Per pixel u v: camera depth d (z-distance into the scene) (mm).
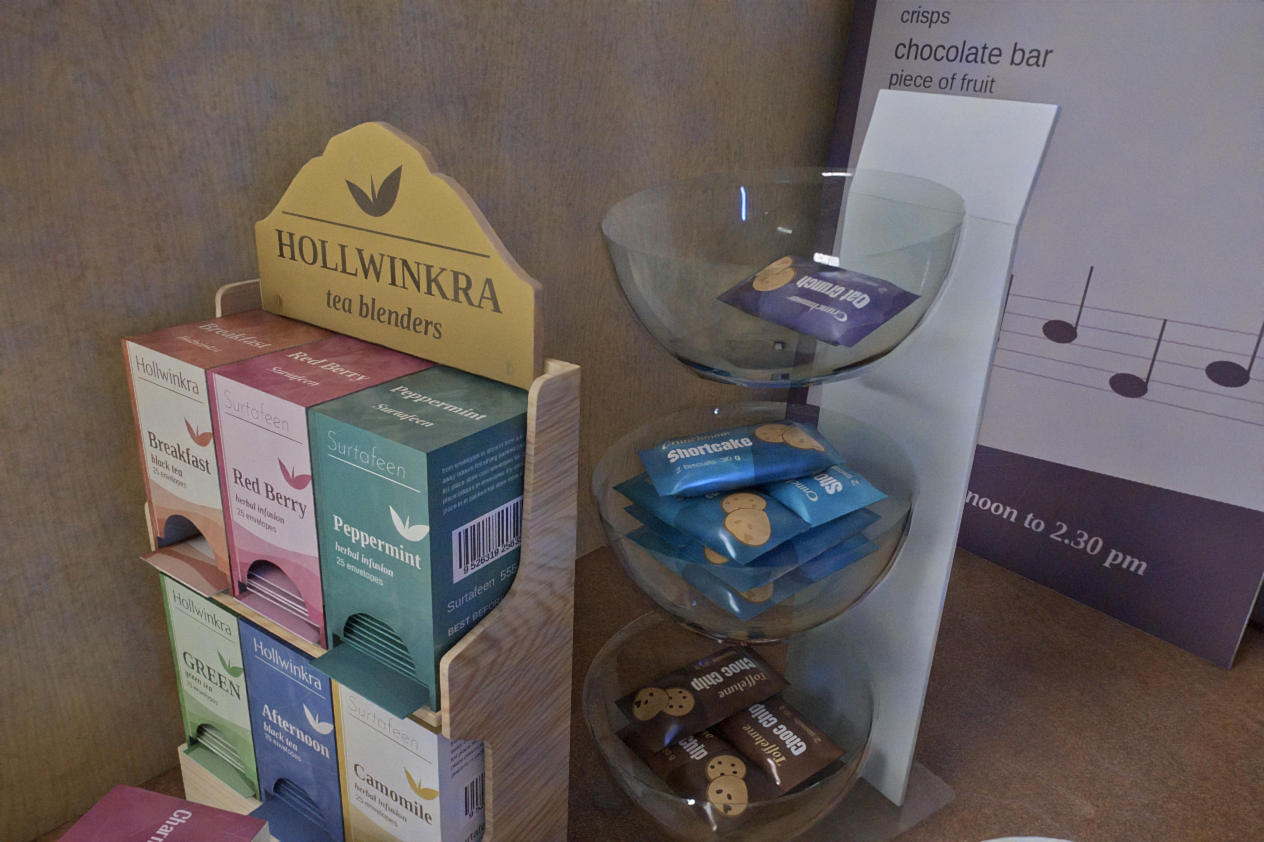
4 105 440
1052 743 673
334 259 472
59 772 553
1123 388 794
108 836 389
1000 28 829
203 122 511
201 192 521
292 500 421
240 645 489
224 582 481
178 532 522
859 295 443
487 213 680
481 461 387
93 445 515
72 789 562
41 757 542
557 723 479
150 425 476
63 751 551
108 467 525
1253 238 708
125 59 473
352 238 460
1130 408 792
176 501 483
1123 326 787
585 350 805
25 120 448
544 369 422
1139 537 802
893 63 911
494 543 408
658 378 898
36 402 487
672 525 471
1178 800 627
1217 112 714
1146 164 756
